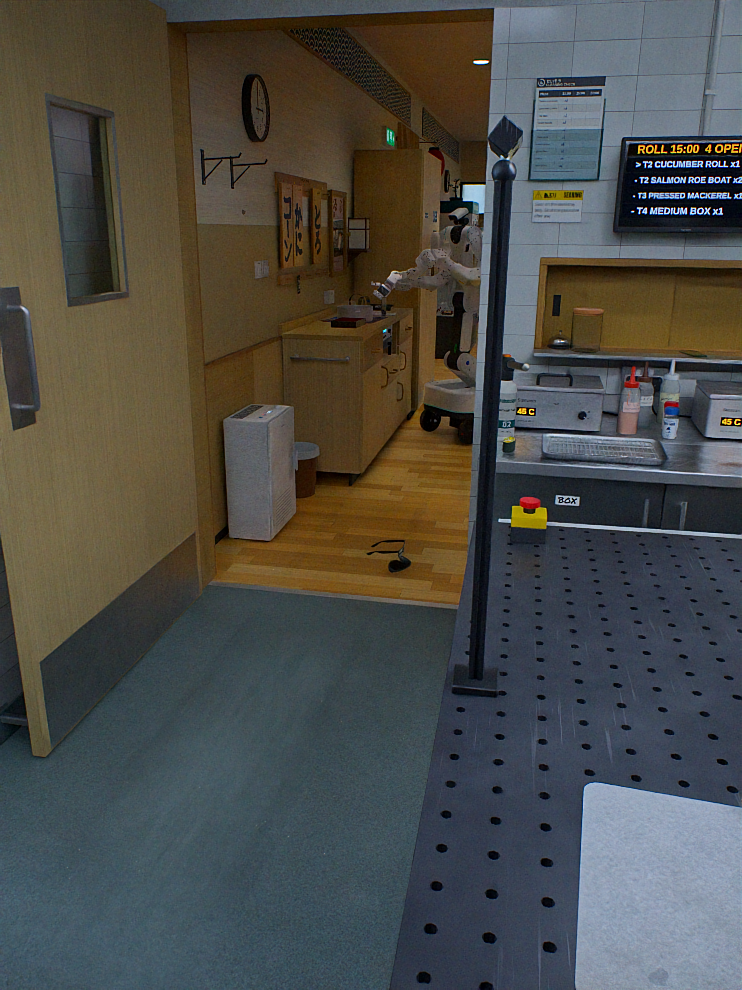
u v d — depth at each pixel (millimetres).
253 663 2835
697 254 2621
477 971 671
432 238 5690
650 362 2753
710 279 2748
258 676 2753
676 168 2493
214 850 1980
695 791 890
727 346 2803
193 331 3132
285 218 4482
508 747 963
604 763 935
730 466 2164
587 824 835
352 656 2887
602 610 1314
